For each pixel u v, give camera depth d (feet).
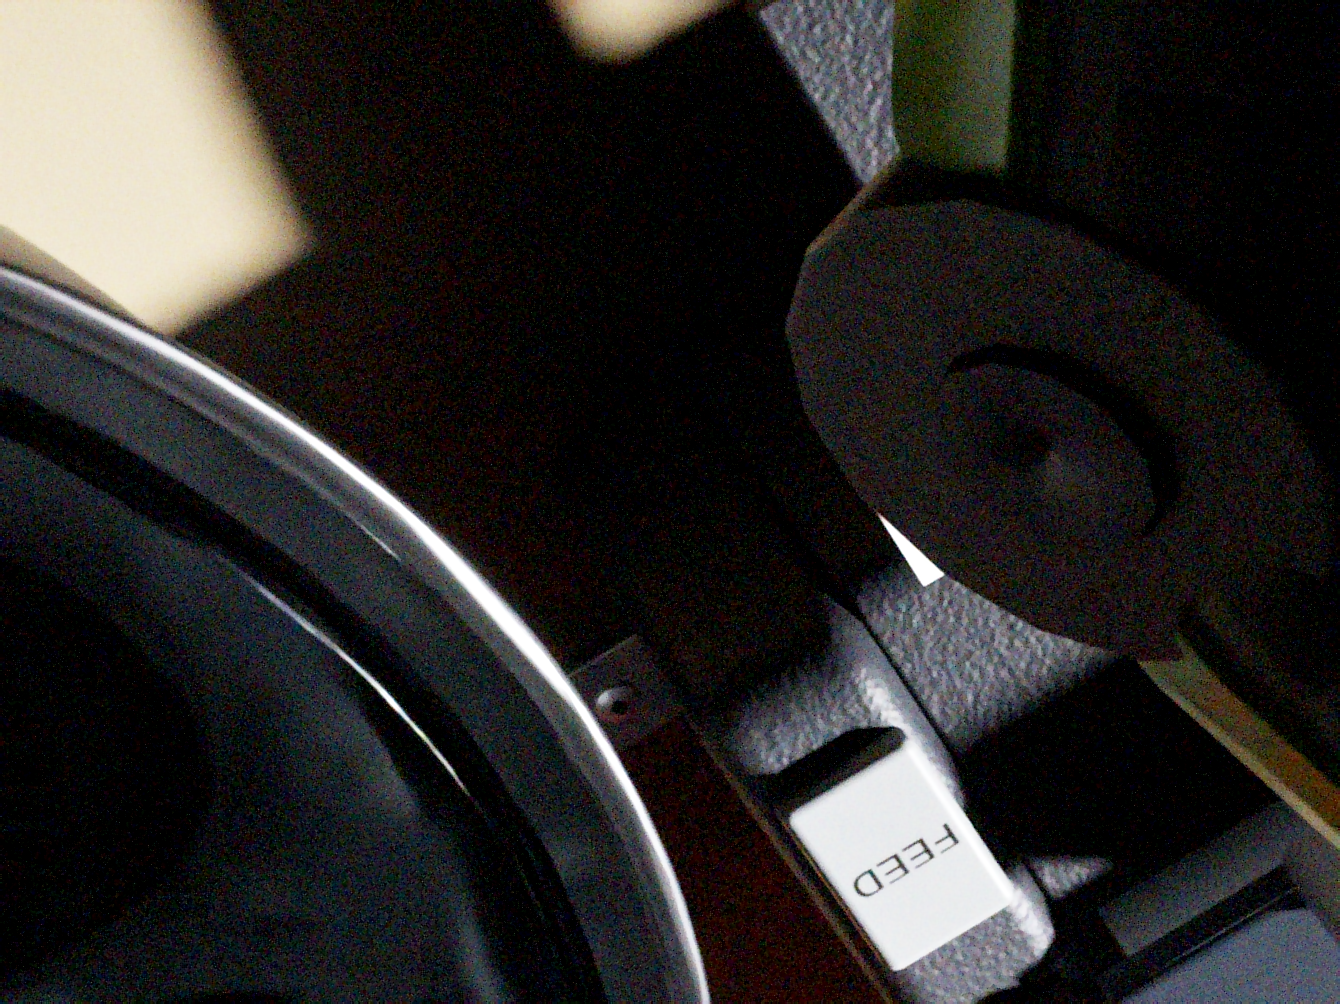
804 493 1.220
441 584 0.925
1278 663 0.244
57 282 0.836
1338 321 0.229
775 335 1.303
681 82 1.275
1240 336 0.224
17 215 1.208
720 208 1.313
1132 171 0.218
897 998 1.225
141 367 0.854
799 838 1.166
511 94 1.253
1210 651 0.249
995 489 0.247
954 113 0.226
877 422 0.251
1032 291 0.230
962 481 0.251
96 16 1.175
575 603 1.397
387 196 1.259
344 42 1.216
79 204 1.215
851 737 1.168
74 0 1.169
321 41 1.212
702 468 1.259
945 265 0.233
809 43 1.091
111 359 0.850
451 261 1.284
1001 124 0.223
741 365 1.298
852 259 0.238
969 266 0.232
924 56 0.227
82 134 1.199
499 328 1.309
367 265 1.272
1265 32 0.205
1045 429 0.239
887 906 1.186
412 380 1.309
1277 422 0.227
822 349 0.248
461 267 1.288
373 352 1.295
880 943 1.192
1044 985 1.238
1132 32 0.208
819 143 1.312
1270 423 0.228
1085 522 0.244
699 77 1.277
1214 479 0.235
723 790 1.483
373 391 1.305
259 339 1.274
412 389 1.311
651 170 1.293
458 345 1.307
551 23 1.241
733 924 1.530
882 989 1.230
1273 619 0.241
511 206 1.280
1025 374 0.235
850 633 1.166
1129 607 0.252
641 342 1.336
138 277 1.241
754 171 1.309
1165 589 0.248
